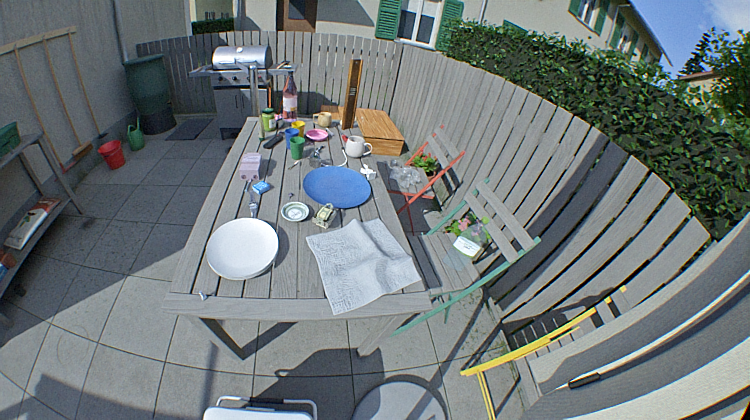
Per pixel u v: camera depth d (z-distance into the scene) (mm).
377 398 876
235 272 592
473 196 998
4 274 734
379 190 965
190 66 2814
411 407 832
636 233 468
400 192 1433
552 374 227
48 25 1015
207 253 619
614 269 543
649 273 380
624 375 104
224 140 2720
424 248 1081
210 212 784
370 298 589
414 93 2601
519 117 1125
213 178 2122
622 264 509
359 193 926
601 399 111
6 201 962
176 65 2770
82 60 1617
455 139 1829
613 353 141
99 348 854
